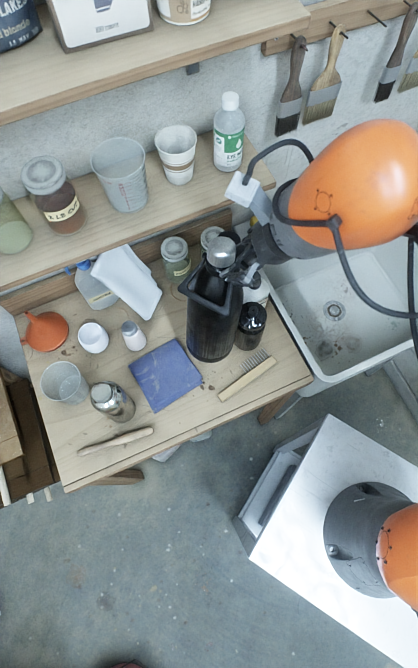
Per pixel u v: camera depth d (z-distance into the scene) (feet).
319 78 2.537
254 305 3.019
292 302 4.776
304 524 2.915
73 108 2.221
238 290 2.428
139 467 5.862
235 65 2.413
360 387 6.248
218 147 2.465
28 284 3.433
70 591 5.284
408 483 3.005
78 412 3.317
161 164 2.668
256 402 3.323
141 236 2.509
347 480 3.021
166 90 2.369
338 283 4.860
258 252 1.875
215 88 2.500
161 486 5.762
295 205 1.500
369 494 2.890
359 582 2.595
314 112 2.769
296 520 2.926
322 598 2.740
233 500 5.679
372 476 3.028
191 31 1.618
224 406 3.318
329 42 2.544
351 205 1.267
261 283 3.304
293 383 3.378
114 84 1.568
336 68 2.761
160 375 3.397
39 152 2.372
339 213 1.318
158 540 5.503
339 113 3.187
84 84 1.518
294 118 2.721
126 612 5.189
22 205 2.564
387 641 2.638
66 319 3.627
